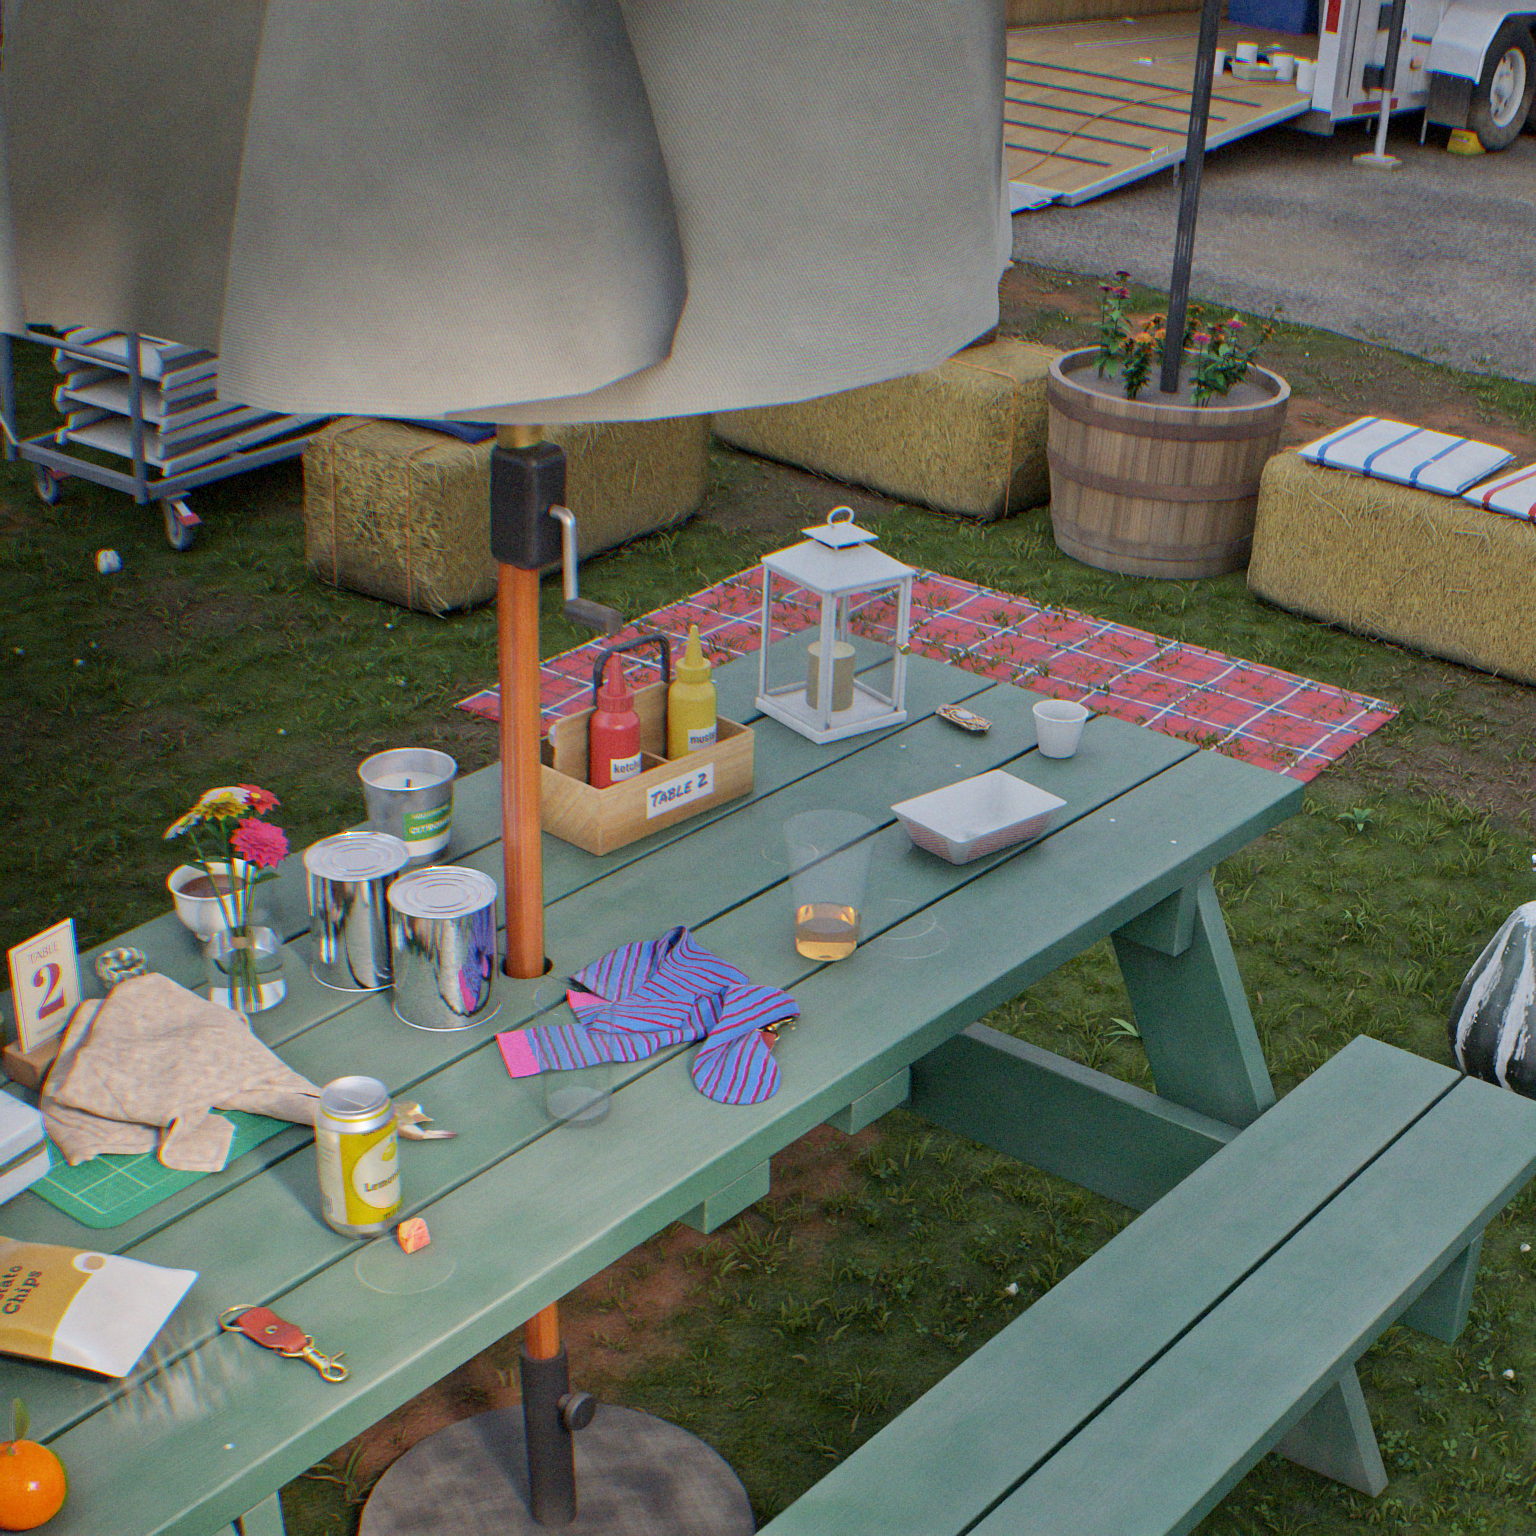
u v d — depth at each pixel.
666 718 2.658
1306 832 4.610
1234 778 2.904
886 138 1.752
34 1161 1.925
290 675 4.690
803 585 2.785
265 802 2.141
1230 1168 2.735
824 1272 3.269
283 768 4.358
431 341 1.633
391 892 2.197
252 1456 1.701
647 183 1.659
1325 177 10.472
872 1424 3.017
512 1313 1.918
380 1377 1.798
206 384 5.220
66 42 1.712
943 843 2.604
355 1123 1.878
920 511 5.930
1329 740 4.984
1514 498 5.246
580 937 2.400
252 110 1.665
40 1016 2.046
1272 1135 2.804
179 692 4.598
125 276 1.859
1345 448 5.402
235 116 1.828
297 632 4.908
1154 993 2.864
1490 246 9.575
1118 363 5.867
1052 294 8.005
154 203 1.843
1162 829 2.762
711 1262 3.254
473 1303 1.889
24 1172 1.917
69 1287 1.756
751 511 5.807
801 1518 2.164
